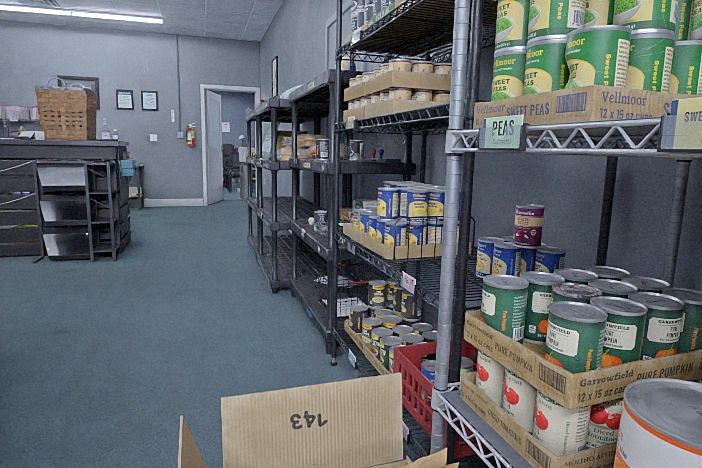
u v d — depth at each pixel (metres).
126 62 7.496
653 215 1.116
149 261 4.150
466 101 1.021
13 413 1.742
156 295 3.203
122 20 6.876
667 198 1.080
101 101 7.476
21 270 3.742
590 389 0.613
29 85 7.120
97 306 2.950
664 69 0.587
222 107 13.864
